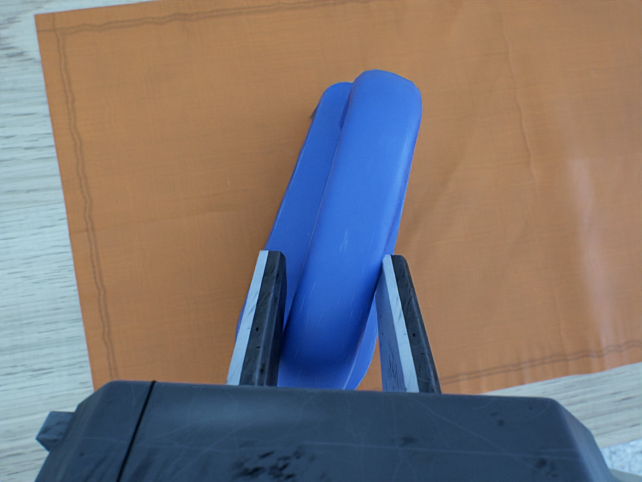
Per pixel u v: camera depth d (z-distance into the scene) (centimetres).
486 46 22.8
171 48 21.3
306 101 21.8
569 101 23.0
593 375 22.4
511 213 22.4
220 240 21.0
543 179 22.6
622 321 22.6
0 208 20.2
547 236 22.5
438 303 21.8
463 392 21.7
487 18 22.9
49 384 20.0
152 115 21.0
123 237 20.6
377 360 21.4
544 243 22.5
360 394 7.9
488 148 22.5
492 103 22.7
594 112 23.2
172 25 21.4
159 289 20.6
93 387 20.1
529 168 22.6
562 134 22.6
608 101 23.3
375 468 6.9
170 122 21.1
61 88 20.7
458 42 22.7
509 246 22.3
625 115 23.4
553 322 22.3
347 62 22.1
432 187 22.1
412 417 7.6
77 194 20.5
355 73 22.1
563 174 22.4
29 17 20.8
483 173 22.4
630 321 22.7
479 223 22.2
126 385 8.0
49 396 19.9
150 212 20.7
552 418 7.6
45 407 19.9
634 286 22.8
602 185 23.0
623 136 23.3
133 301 20.4
